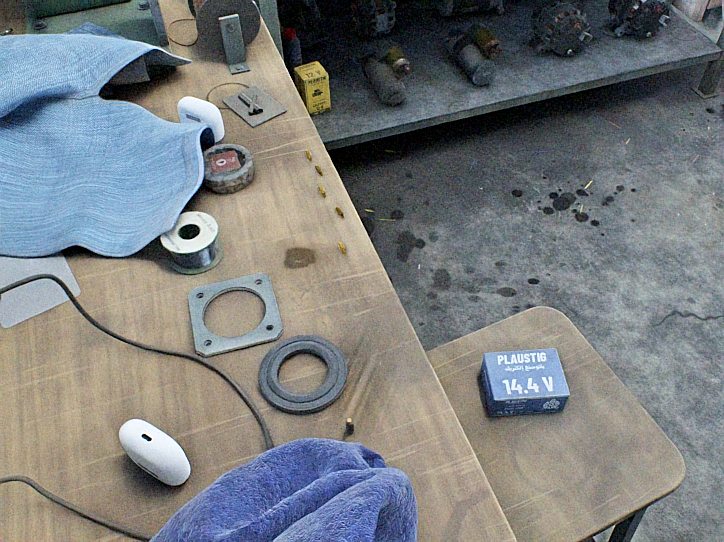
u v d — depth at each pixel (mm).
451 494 469
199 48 865
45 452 496
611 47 2039
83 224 627
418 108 1852
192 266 607
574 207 1822
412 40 2088
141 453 449
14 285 458
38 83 695
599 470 789
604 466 792
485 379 850
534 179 1901
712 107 2108
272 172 700
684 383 1453
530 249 1723
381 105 1865
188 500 470
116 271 613
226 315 577
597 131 2039
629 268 1674
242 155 690
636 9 1994
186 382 534
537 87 1907
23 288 602
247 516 436
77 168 696
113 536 454
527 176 1910
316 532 382
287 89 799
